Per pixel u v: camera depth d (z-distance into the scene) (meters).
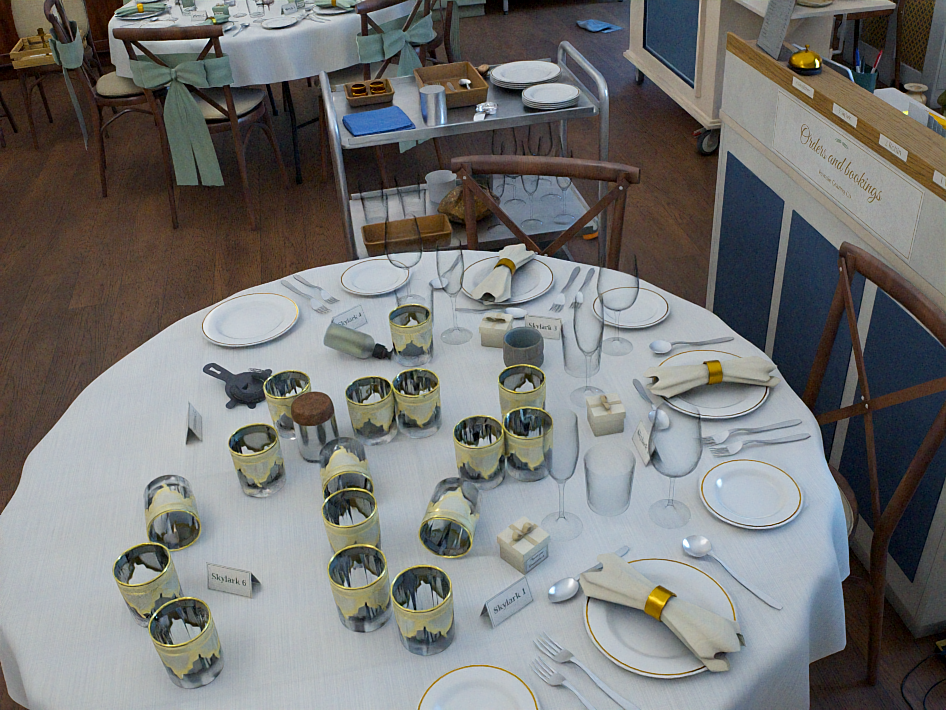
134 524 1.515
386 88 2.750
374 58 3.847
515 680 1.211
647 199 4.078
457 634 1.296
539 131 4.797
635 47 5.107
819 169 2.156
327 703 1.217
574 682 1.220
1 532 1.521
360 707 1.209
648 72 4.925
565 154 3.020
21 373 3.273
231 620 1.340
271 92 5.149
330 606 1.351
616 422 1.613
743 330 2.738
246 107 3.955
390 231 2.737
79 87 5.954
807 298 2.322
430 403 1.612
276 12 4.147
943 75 4.661
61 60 4.117
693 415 1.631
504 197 2.925
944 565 1.938
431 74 2.764
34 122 5.461
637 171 2.226
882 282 1.789
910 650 2.105
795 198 2.302
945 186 1.715
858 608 2.214
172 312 3.548
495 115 2.530
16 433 2.988
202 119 3.777
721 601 1.294
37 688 1.262
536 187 2.971
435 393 1.612
